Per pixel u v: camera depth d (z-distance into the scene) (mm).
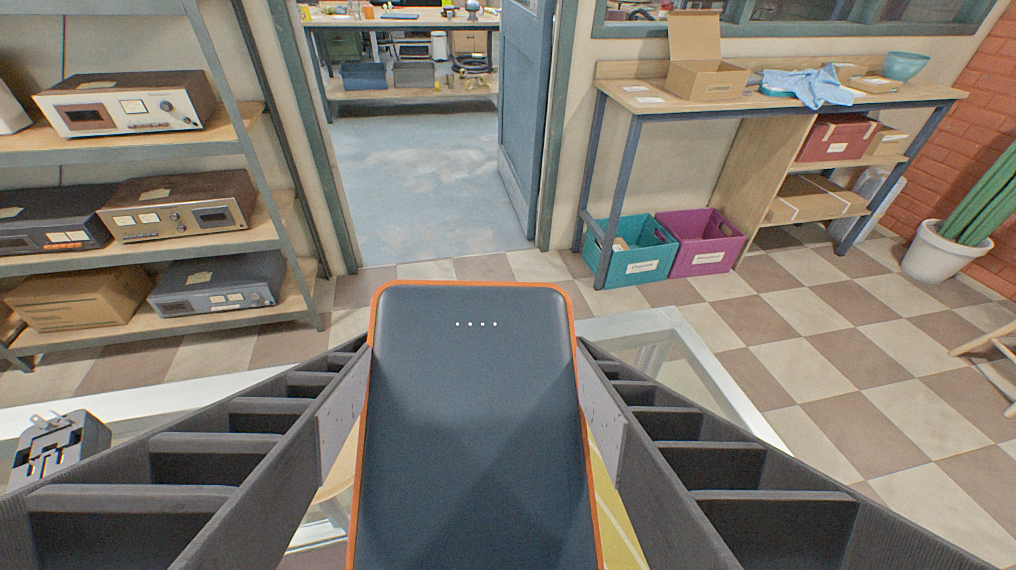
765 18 3267
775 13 3142
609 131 1915
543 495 120
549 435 127
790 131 1781
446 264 2181
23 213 1337
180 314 1622
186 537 65
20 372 1577
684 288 2093
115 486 64
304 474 86
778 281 2162
